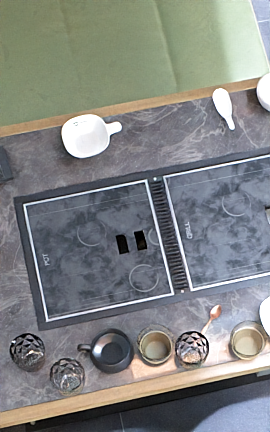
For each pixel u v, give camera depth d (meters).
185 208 2.379
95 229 2.358
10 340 2.272
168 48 2.884
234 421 2.998
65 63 2.851
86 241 2.349
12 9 2.902
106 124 2.384
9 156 2.408
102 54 2.858
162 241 2.353
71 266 2.330
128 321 2.291
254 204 2.385
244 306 2.307
